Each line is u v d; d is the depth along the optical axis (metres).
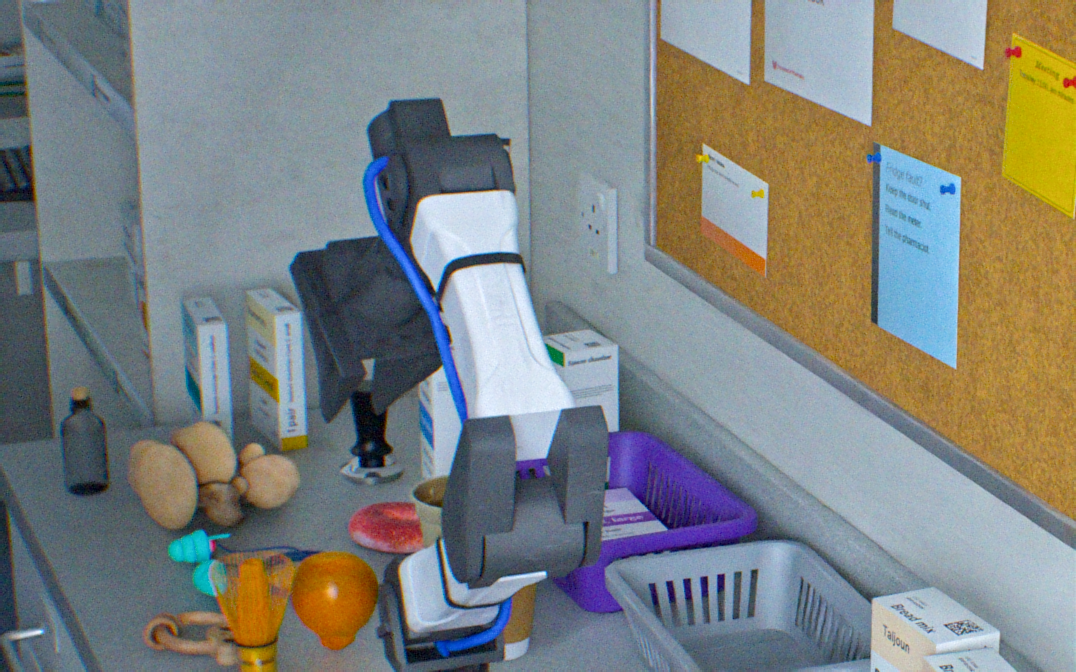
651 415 2.578
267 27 2.707
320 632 2.134
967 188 1.942
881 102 2.055
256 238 2.769
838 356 2.185
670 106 2.458
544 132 2.829
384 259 1.842
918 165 2.005
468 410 1.701
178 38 2.669
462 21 2.801
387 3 2.757
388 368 1.892
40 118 3.340
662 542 2.229
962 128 1.938
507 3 2.818
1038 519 1.893
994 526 1.993
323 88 2.754
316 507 2.472
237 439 2.648
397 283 1.845
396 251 1.770
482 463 1.638
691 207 2.441
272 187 2.761
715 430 2.446
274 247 2.781
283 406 2.605
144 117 2.677
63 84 3.340
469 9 2.800
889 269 2.072
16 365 4.710
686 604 2.278
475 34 2.812
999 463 1.949
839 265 2.162
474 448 1.632
